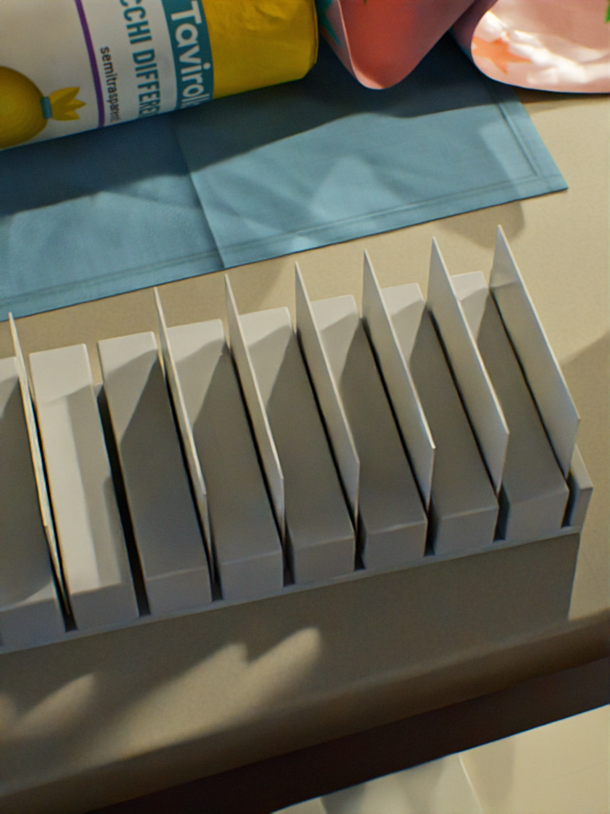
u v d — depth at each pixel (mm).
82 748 418
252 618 441
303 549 427
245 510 433
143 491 436
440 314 465
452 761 417
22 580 420
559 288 511
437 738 567
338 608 443
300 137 548
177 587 427
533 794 412
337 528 430
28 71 501
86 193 532
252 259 516
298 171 539
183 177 537
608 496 465
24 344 496
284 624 440
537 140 548
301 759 544
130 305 506
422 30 549
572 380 490
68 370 460
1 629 423
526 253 519
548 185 536
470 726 568
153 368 461
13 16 498
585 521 460
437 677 439
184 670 432
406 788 412
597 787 413
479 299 477
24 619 421
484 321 472
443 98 560
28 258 516
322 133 550
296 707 427
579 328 501
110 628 436
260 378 459
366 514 433
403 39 554
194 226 524
